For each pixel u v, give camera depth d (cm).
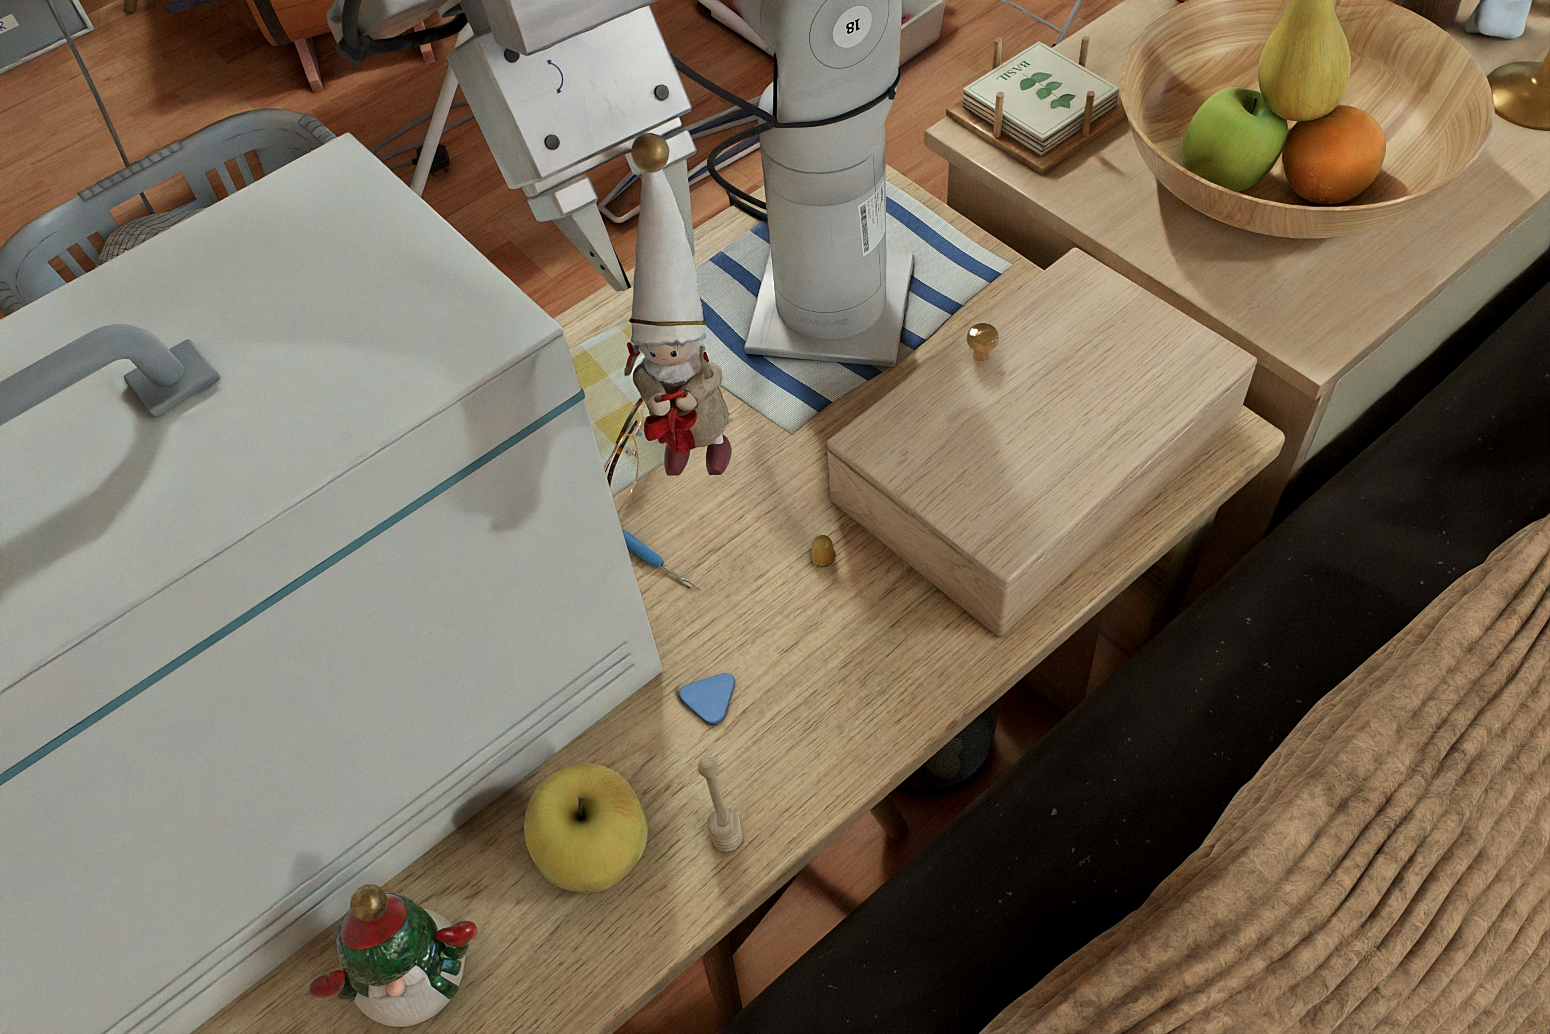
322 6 240.2
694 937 80.9
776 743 88.0
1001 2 255.7
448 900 83.4
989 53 246.9
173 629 58.6
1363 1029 69.8
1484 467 97.8
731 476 101.1
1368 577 93.0
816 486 100.0
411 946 73.8
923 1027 78.1
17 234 197.8
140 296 67.0
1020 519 88.2
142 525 58.5
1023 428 92.6
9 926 63.3
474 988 80.1
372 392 62.1
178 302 66.5
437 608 70.4
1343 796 74.3
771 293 110.6
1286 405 102.5
